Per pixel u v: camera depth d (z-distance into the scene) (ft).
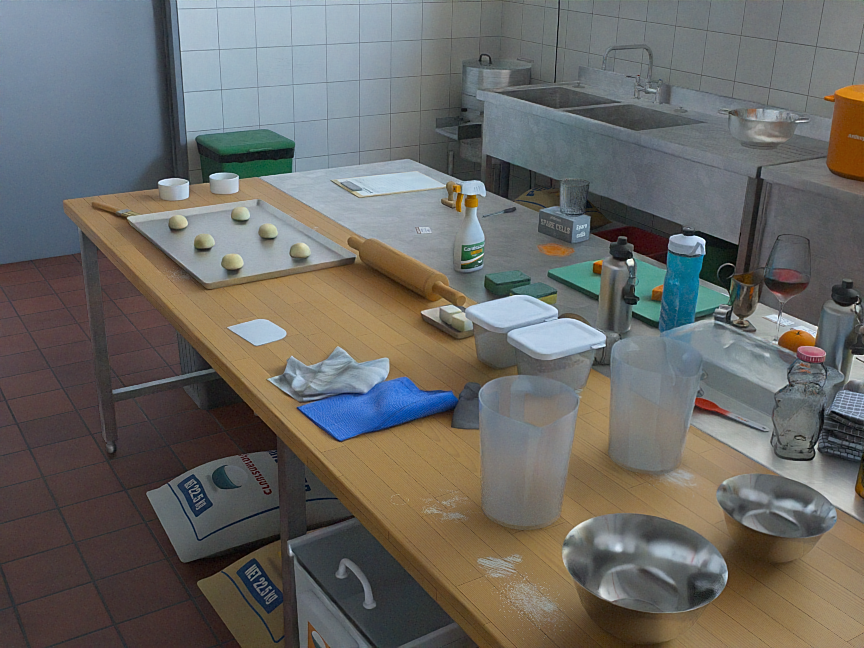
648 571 4.226
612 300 6.784
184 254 8.164
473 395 5.824
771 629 4.045
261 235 8.565
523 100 15.375
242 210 9.035
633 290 6.703
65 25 15.173
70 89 15.531
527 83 17.619
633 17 16.024
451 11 18.334
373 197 9.957
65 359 12.713
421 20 18.060
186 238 8.557
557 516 4.763
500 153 16.206
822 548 4.578
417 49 18.222
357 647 5.017
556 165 15.034
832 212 11.029
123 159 16.355
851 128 10.991
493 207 9.737
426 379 6.118
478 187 7.767
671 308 6.666
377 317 7.028
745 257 12.268
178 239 8.525
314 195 9.966
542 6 17.894
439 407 5.630
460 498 4.887
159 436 10.942
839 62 13.013
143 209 9.349
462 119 17.910
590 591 3.754
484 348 6.316
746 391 6.084
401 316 7.057
